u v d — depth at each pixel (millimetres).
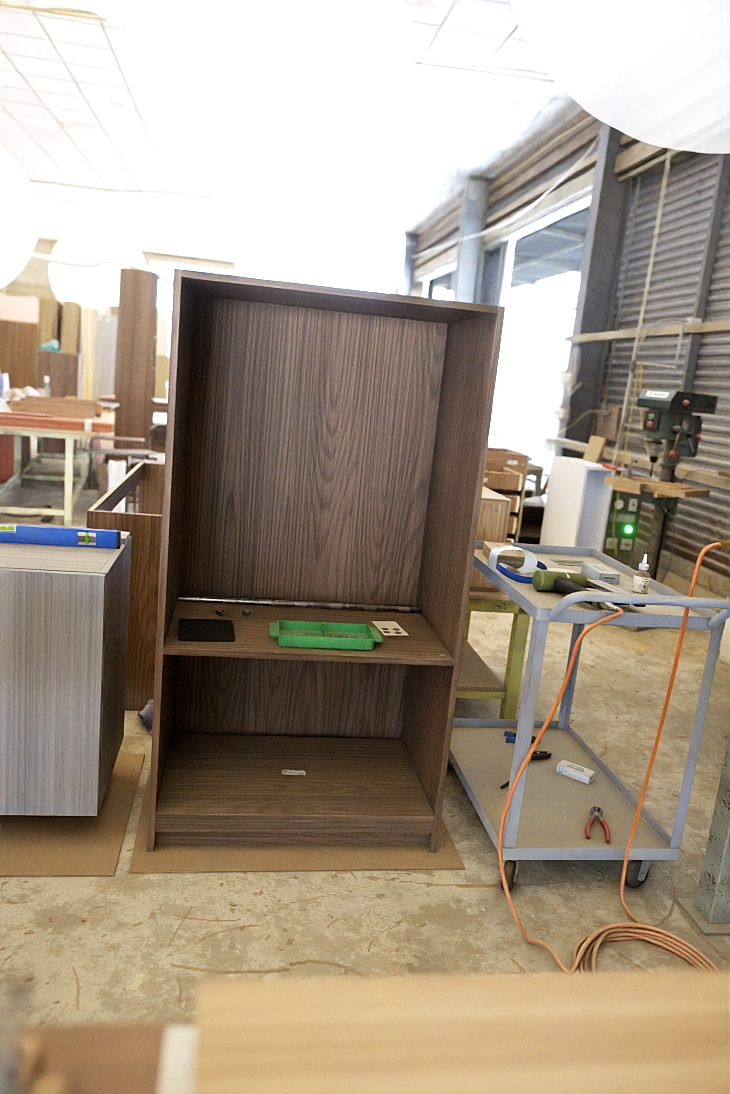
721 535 6039
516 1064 548
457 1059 547
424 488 2560
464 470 2176
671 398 4495
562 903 2110
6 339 19766
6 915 1864
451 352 2395
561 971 1860
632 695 3670
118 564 2190
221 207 15737
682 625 1919
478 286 12847
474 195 11723
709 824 2589
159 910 1932
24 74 9129
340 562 2573
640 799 2029
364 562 2584
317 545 2550
